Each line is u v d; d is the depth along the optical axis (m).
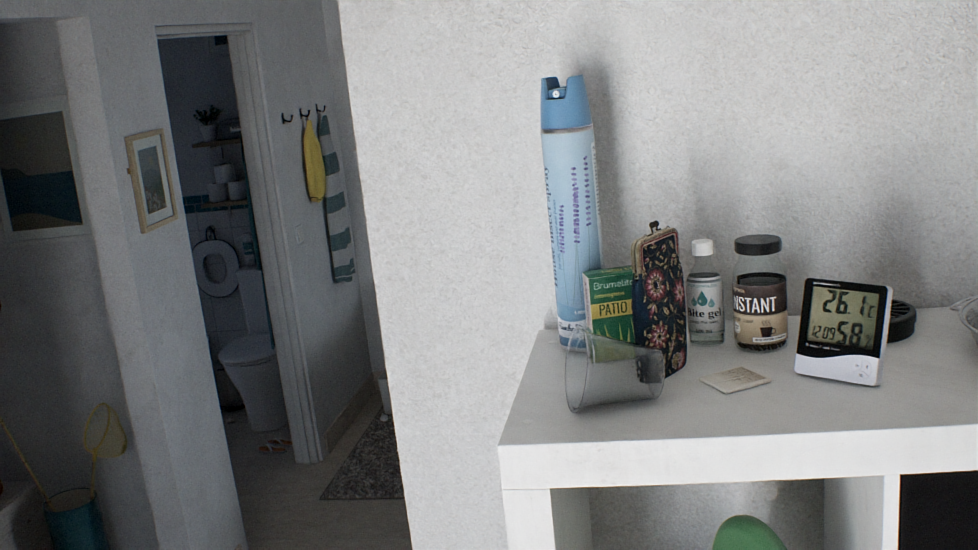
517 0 1.286
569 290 1.246
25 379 3.537
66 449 3.589
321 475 4.571
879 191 1.280
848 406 1.006
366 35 1.328
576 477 1.005
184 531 3.363
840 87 1.253
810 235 1.309
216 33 3.937
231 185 5.306
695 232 1.332
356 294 5.423
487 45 1.307
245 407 5.179
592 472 1.001
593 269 1.240
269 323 4.657
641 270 1.095
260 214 4.417
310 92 4.871
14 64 3.215
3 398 3.575
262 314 5.416
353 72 1.344
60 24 2.944
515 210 1.361
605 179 1.331
